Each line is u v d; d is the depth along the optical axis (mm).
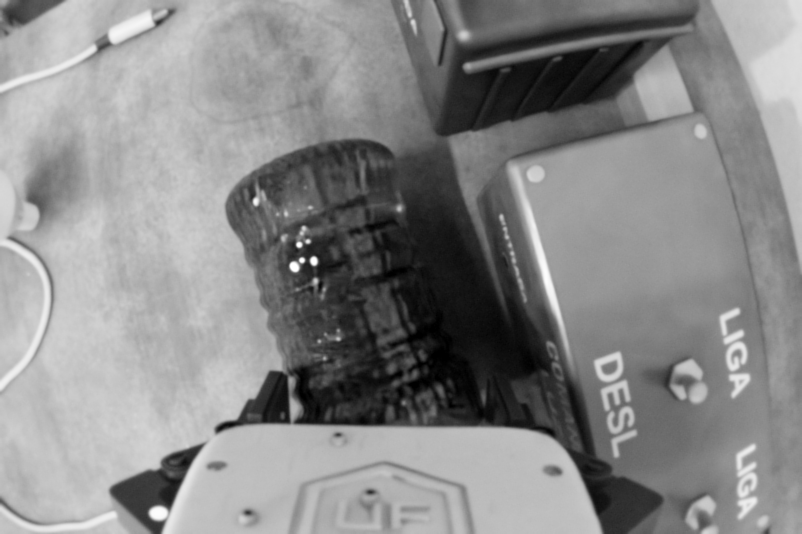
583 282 185
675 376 181
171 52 275
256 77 275
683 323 185
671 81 244
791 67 240
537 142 273
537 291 194
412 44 246
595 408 183
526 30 161
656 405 183
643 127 188
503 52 171
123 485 142
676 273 185
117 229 271
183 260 271
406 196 272
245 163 273
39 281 270
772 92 269
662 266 186
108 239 271
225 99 274
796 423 266
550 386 212
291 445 136
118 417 267
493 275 270
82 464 266
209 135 273
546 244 186
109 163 273
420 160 273
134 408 267
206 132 273
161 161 273
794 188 276
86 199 272
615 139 188
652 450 183
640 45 188
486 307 270
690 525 178
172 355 269
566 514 110
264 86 274
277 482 120
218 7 277
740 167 273
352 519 109
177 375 268
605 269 185
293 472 124
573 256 186
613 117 274
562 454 135
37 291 270
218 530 102
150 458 266
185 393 268
